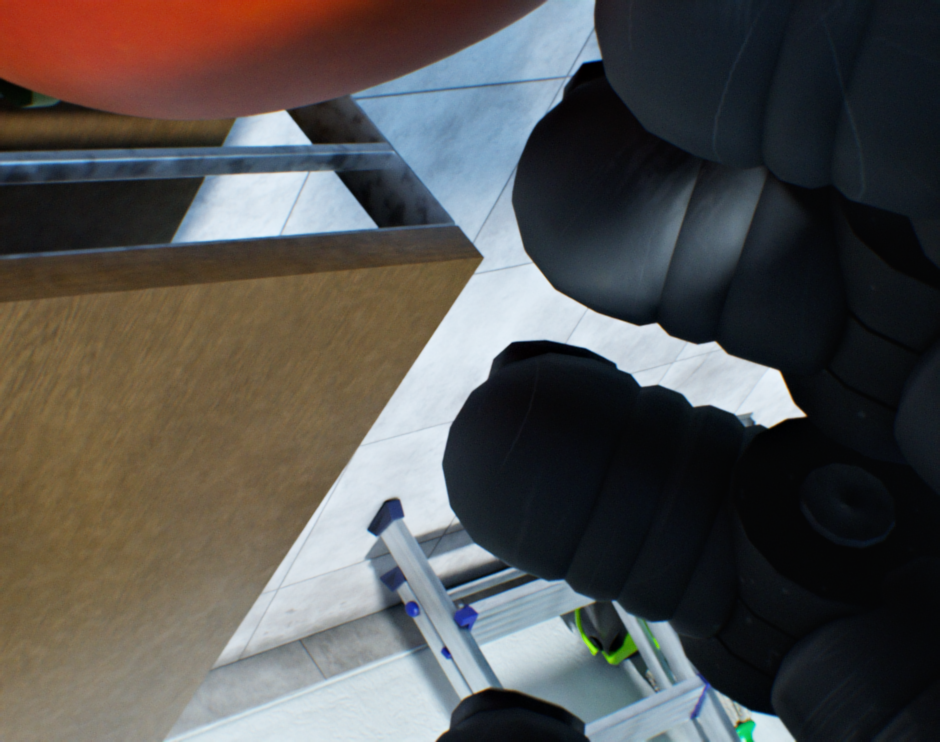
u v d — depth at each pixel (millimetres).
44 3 95
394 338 1356
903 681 100
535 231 101
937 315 92
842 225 94
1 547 1253
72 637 1421
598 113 98
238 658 2835
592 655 3173
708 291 97
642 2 81
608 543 106
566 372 110
